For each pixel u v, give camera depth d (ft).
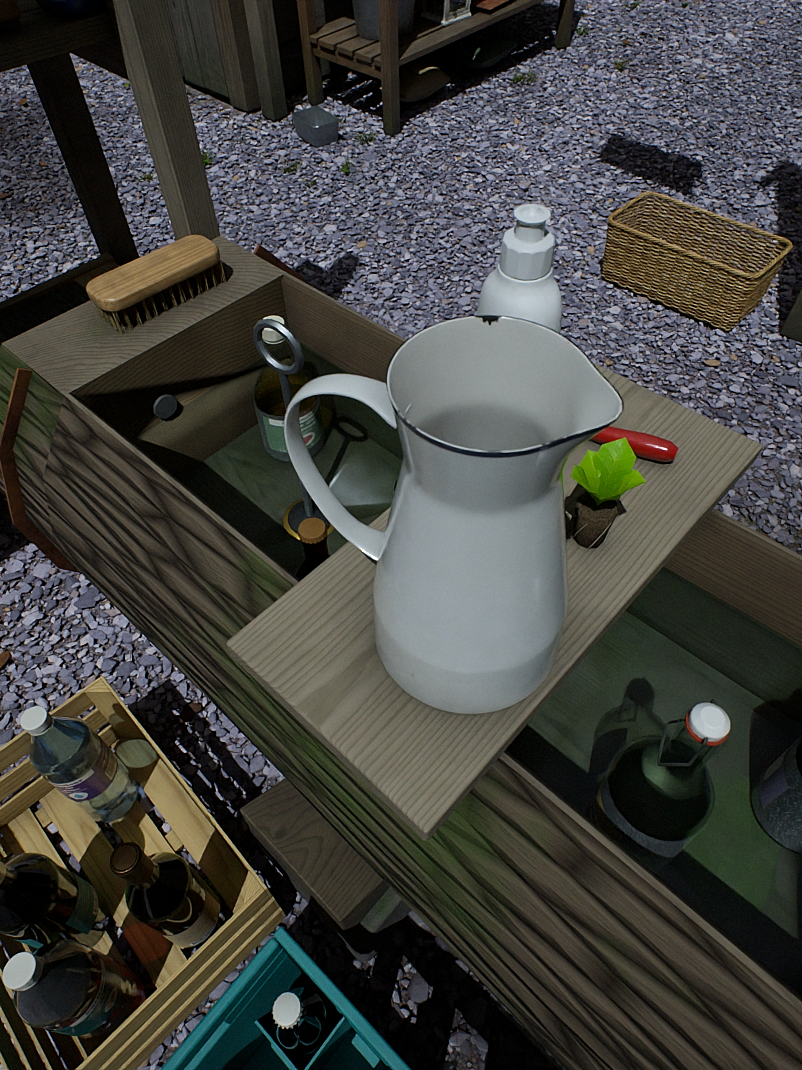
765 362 5.746
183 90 3.681
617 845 1.655
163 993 2.703
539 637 1.590
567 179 7.741
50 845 3.527
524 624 1.526
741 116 8.565
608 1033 1.687
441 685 1.667
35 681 4.162
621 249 6.176
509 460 1.154
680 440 2.342
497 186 7.623
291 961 2.710
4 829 3.580
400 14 8.110
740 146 8.126
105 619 4.412
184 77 9.459
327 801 2.214
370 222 7.259
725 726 1.650
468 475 1.200
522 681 1.686
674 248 5.813
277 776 3.787
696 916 1.556
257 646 1.896
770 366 5.711
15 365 2.821
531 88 9.152
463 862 1.848
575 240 7.011
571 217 7.281
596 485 1.957
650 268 6.093
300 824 2.910
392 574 1.557
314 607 1.968
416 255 6.921
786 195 7.434
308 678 1.834
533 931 1.754
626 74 9.401
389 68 7.885
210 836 3.531
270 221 7.279
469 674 1.604
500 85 9.343
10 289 6.596
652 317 6.140
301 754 2.205
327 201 7.533
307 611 1.960
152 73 3.528
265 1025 2.896
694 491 2.203
